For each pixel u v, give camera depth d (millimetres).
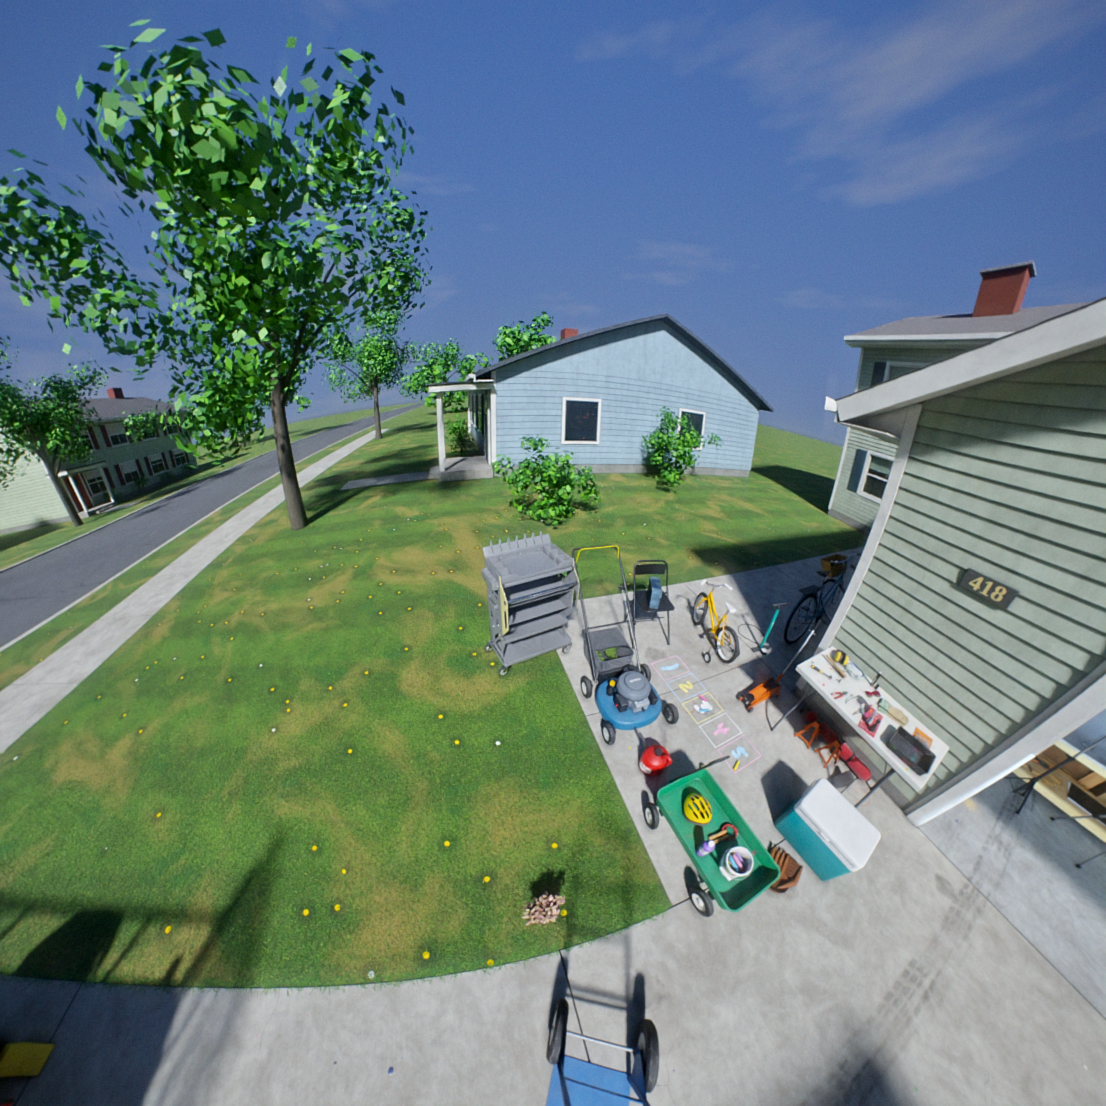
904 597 1507
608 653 3077
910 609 1457
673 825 1453
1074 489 577
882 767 1517
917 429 1278
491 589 2659
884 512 1620
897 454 1447
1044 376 602
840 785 1589
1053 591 676
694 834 1419
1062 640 634
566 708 2670
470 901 1257
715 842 1330
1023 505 780
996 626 924
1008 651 855
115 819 1037
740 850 1210
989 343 689
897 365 4827
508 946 1042
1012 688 819
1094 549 525
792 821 1366
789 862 1234
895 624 1574
